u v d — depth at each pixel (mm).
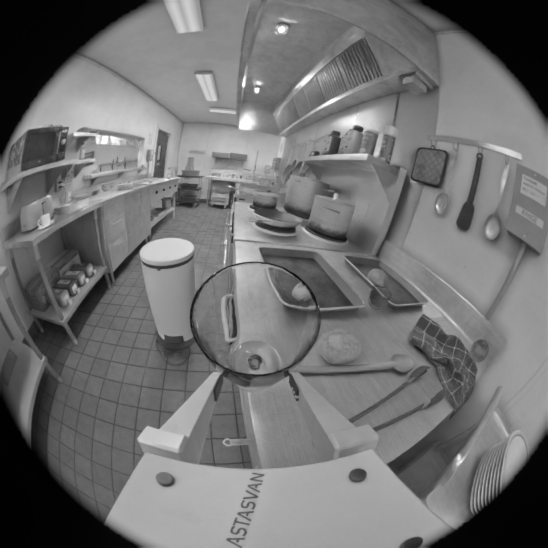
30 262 525
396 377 300
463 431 298
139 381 849
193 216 3964
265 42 757
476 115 270
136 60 560
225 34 595
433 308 582
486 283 410
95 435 395
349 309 463
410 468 327
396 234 866
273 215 1064
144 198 1946
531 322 200
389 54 398
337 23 381
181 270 970
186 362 1099
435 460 322
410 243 783
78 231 1073
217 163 4924
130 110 1421
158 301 983
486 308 402
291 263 642
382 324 445
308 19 391
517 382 190
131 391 767
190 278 1073
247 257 617
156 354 1067
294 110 1898
